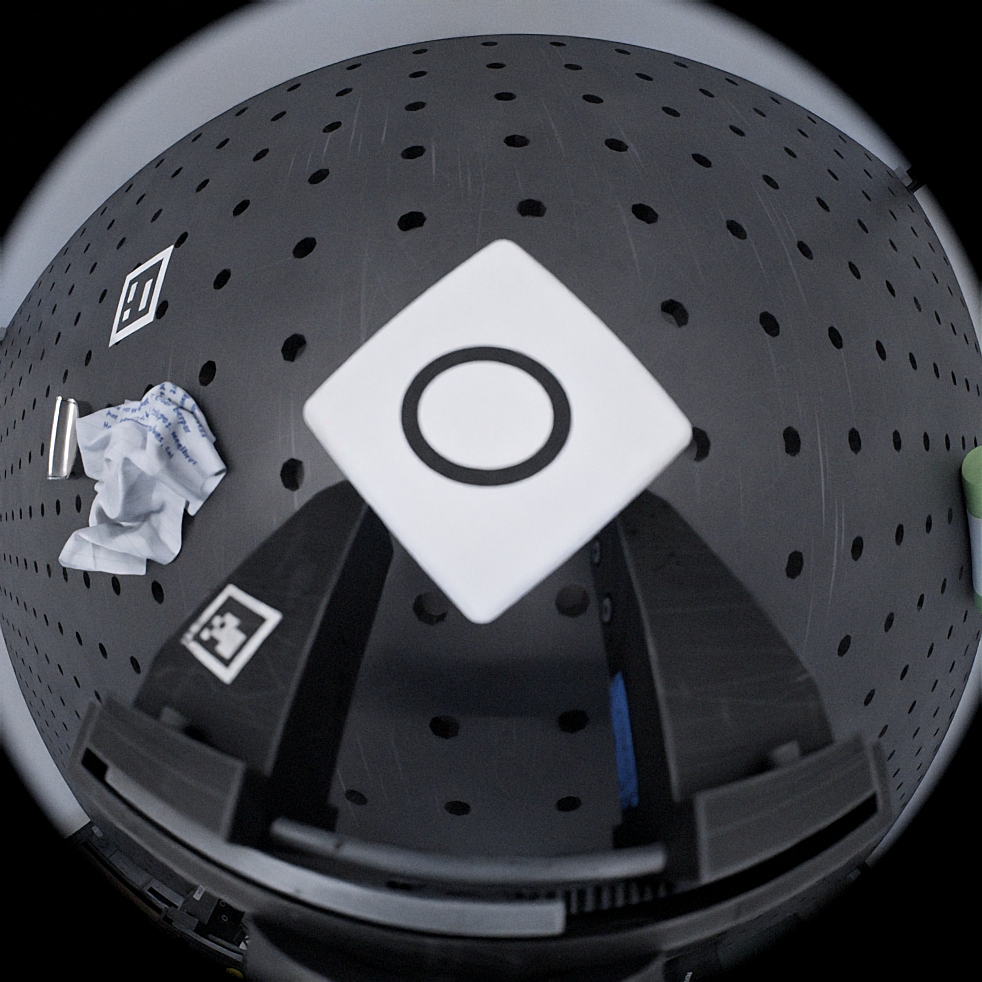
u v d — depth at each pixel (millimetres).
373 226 134
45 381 160
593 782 130
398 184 133
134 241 149
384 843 138
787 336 121
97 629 153
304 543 76
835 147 105
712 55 98
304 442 137
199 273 142
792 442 128
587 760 130
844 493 120
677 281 125
